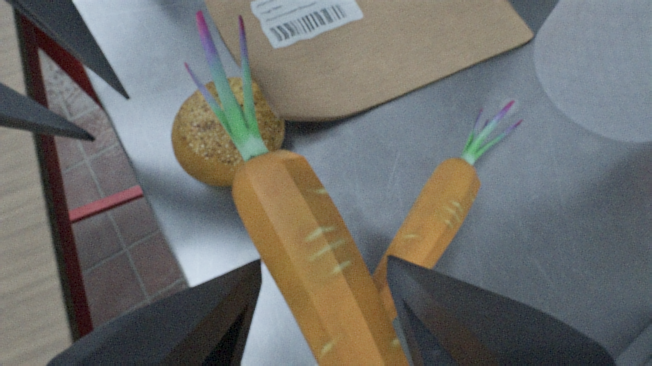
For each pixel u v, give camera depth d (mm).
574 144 285
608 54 238
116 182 1231
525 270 256
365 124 291
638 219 267
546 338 74
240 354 117
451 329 88
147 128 291
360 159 282
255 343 243
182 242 263
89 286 1129
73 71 620
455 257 259
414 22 315
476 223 267
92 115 1308
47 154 419
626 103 252
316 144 286
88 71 308
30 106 113
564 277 255
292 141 287
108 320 1100
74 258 396
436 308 96
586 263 258
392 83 297
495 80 303
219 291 106
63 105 1323
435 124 291
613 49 234
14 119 114
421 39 310
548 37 288
